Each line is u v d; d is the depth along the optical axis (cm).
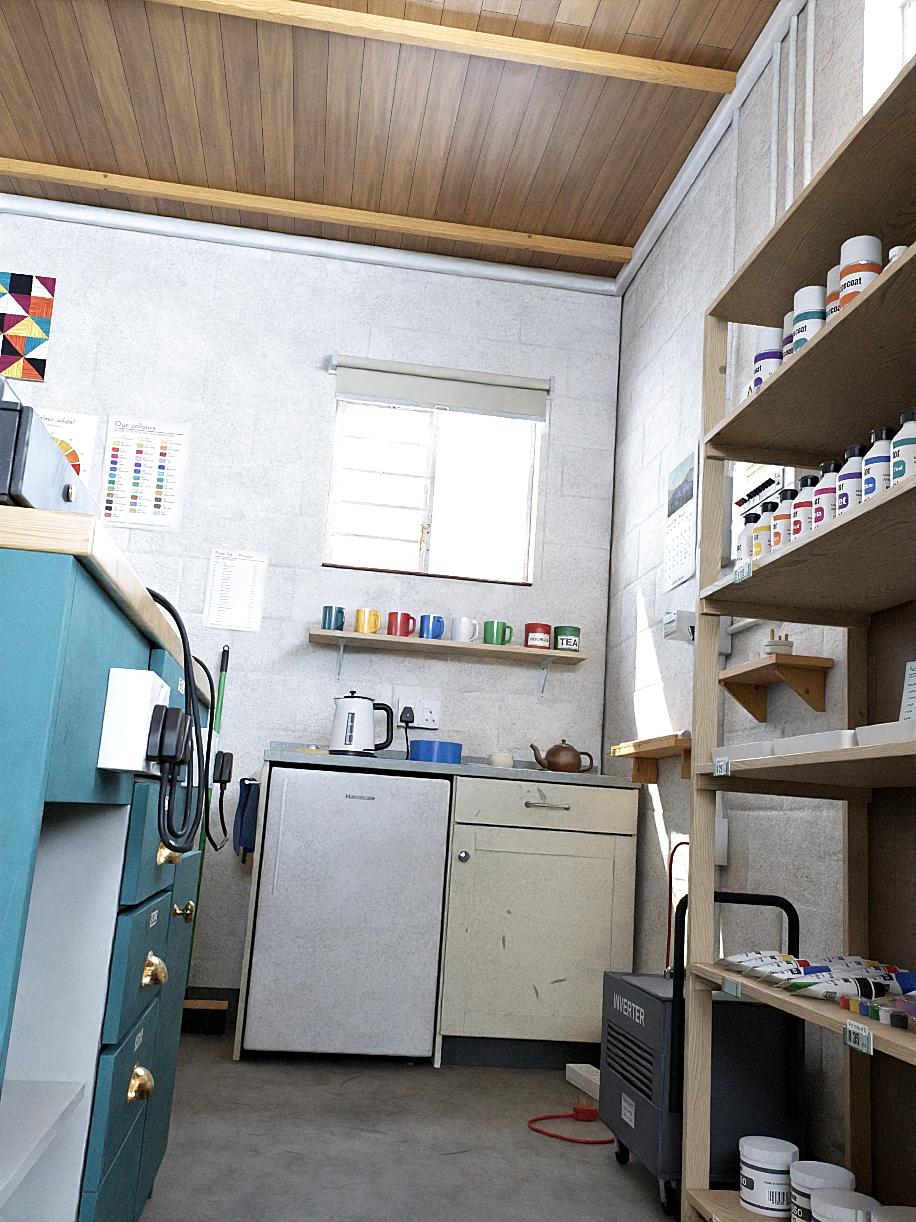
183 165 386.5
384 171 381.0
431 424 438.1
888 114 163.4
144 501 403.9
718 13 299.5
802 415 204.3
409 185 388.2
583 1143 263.6
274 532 409.1
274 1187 218.4
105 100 354.6
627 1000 243.5
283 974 324.3
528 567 429.8
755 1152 188.4
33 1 313.9
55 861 131.3
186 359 415.9
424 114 349.2
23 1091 122.1
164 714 112.8
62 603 89.5
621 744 350.8
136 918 135.3
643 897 349.4
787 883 249.5
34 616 89.0
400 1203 214.2
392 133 359.9
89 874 131.6
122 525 401.3
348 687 402.9
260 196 401.4
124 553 400.5
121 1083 137.0
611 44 313.3
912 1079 191.6
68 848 131.8
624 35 309.6
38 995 128.6
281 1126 260.1
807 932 237.8
